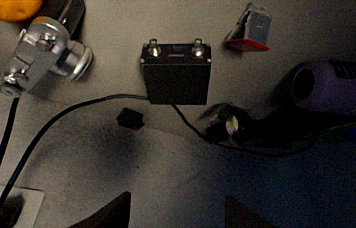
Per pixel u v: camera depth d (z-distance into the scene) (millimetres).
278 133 363
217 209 464
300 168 682
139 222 376
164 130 479
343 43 258
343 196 565
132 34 262
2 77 240
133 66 310
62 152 370
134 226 369
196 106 391
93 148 399
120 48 282
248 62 293
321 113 298
